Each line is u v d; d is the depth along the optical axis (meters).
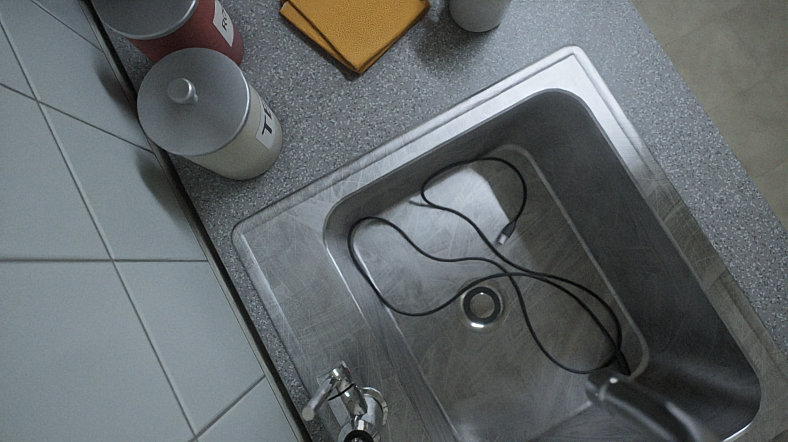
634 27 0.477
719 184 0.454
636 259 0.521
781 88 1.414
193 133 0.345
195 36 0.386
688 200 0.452
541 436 0.579
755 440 0.420
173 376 0.289
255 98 0.374
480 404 0.590
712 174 0.456
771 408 0.424
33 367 0.196
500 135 0.571
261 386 0.407
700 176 0.456
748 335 0.432
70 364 0.216
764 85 1.415
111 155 0.368
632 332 0.601
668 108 0.465
